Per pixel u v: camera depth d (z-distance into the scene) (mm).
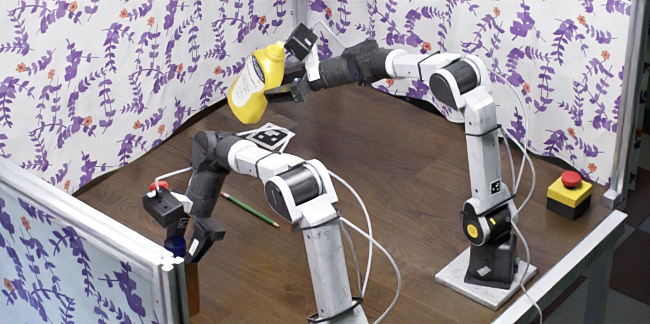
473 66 2513
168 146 3086
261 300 2650
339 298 2290
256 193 2934
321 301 2290
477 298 2626
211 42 3139
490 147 2526
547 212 2859
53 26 2721
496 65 3001
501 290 2636
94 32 2821
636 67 2691
